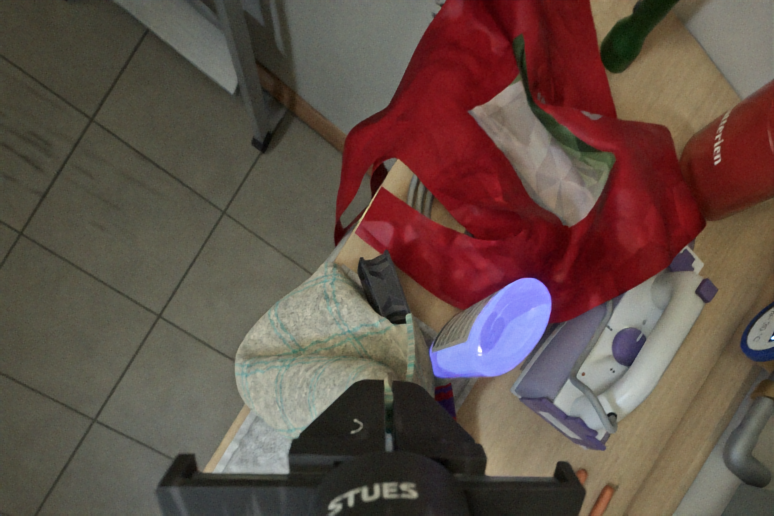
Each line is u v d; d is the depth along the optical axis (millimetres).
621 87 493
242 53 818
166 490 149
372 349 421
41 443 1114
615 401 409
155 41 1045
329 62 916
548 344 497
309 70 980
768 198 485
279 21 889
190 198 1116
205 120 1097
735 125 453
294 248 1199
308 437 185
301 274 1214
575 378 415
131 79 1044
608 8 475
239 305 1185
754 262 582
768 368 458
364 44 814
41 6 980
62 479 1139
